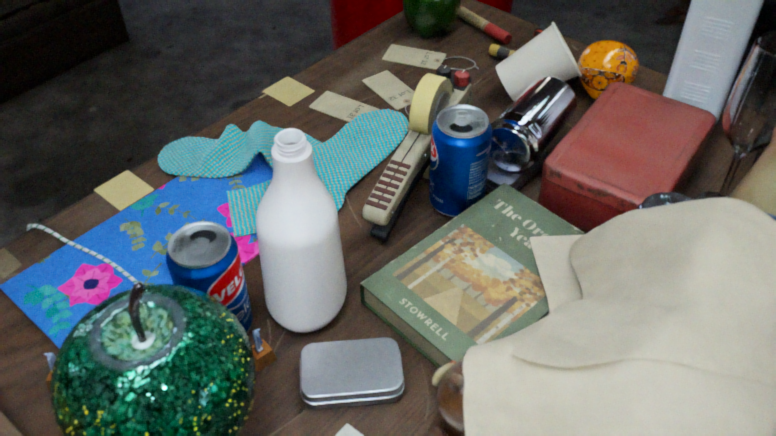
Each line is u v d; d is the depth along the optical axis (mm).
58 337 722
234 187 877
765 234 525
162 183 889
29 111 2255
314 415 661
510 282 731
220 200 861
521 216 798
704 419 445
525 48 958
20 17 2258
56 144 2137
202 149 927
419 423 655
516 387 525
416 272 742
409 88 1023
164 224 833
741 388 459
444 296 720
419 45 1106
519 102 856
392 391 656
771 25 2108
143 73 2398
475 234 779
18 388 685
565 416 495
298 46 2505
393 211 775
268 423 656
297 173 637
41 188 2001
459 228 786
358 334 725
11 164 2075
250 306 718
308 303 688
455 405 538
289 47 2501
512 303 712
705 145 876
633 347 489
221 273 642
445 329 691
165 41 2538
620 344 503
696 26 838
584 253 696
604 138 832
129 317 539
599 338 536
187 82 2358
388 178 788
